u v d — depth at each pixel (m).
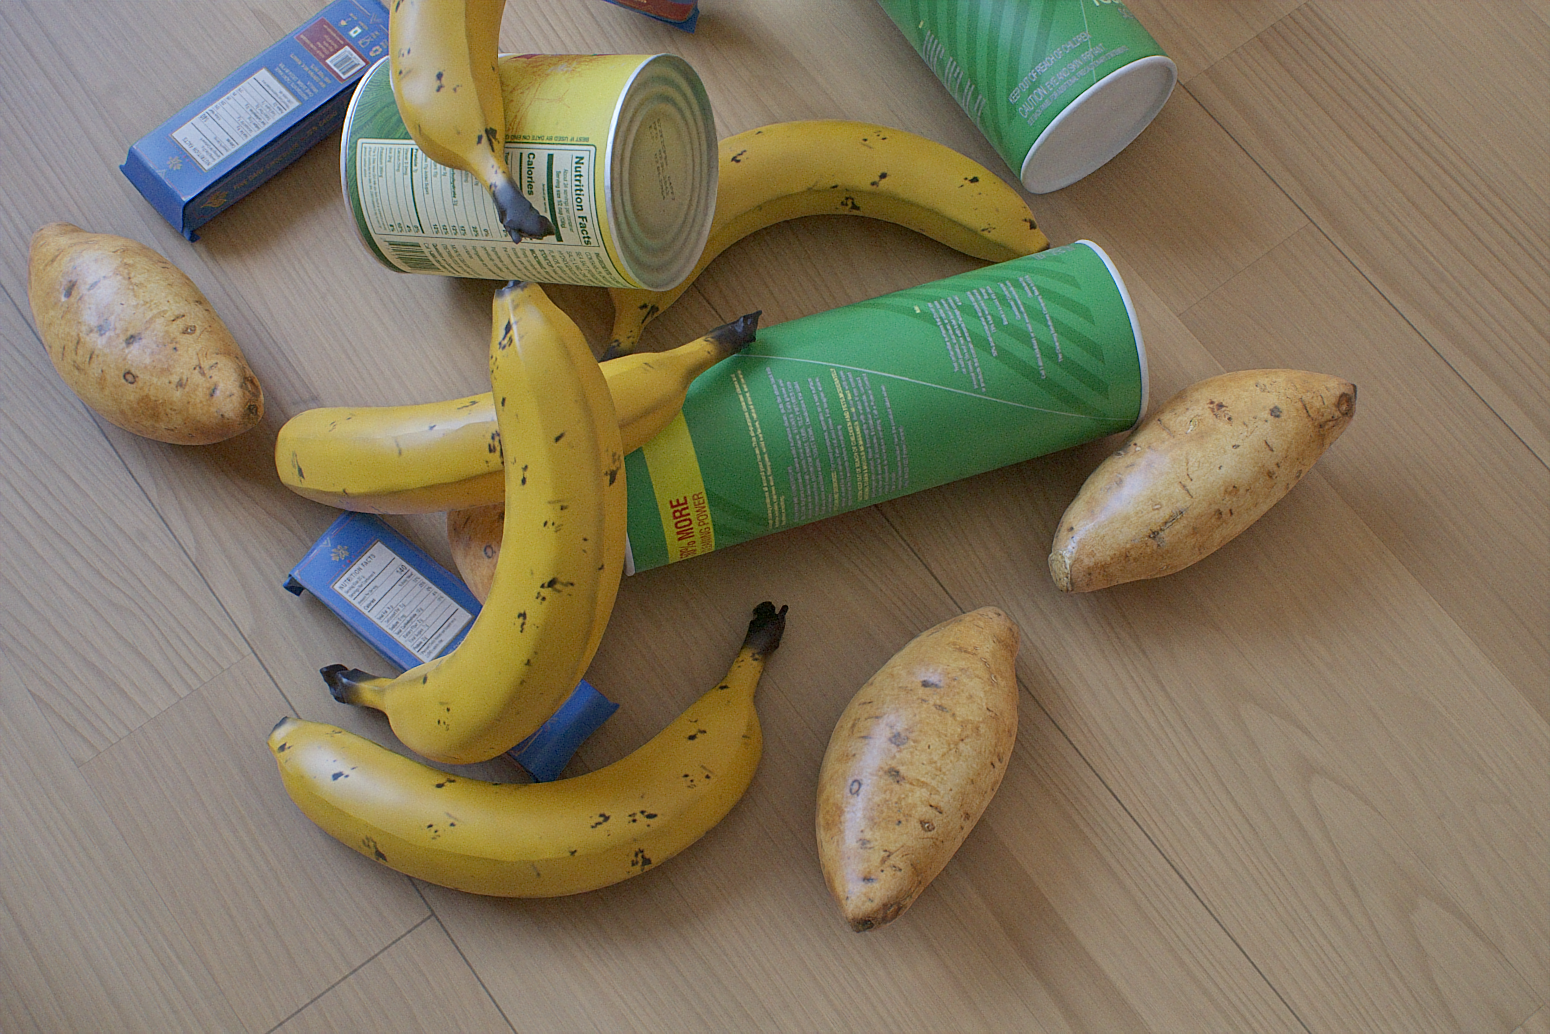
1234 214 0.688
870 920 0.553
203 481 0.642
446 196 0.602
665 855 0.580
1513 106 0.708
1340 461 0.655
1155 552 0.600
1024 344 0.596
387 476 0.556
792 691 0.622
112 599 0.627
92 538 0.634
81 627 0.623
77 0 0.708
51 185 0.681
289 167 0.686
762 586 0.634
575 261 0.598
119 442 0.646
